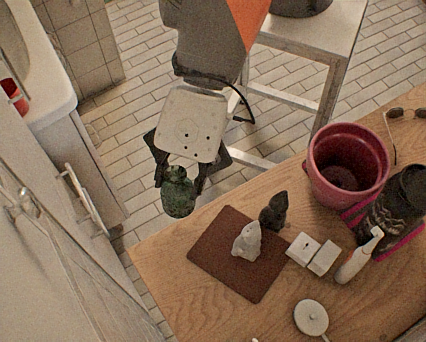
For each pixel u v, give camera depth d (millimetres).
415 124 911
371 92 2024
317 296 755
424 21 2255
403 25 2235
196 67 621
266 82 2050
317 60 1089
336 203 772
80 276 620
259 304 751
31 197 390
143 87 2047
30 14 1113
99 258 980
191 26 601
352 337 721
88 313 524
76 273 602
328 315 740
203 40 604
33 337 280
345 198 714
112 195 1432
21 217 444
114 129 1946
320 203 833
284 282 767
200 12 582
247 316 742
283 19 1093
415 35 2202
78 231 877
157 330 1397
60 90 987
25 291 322
